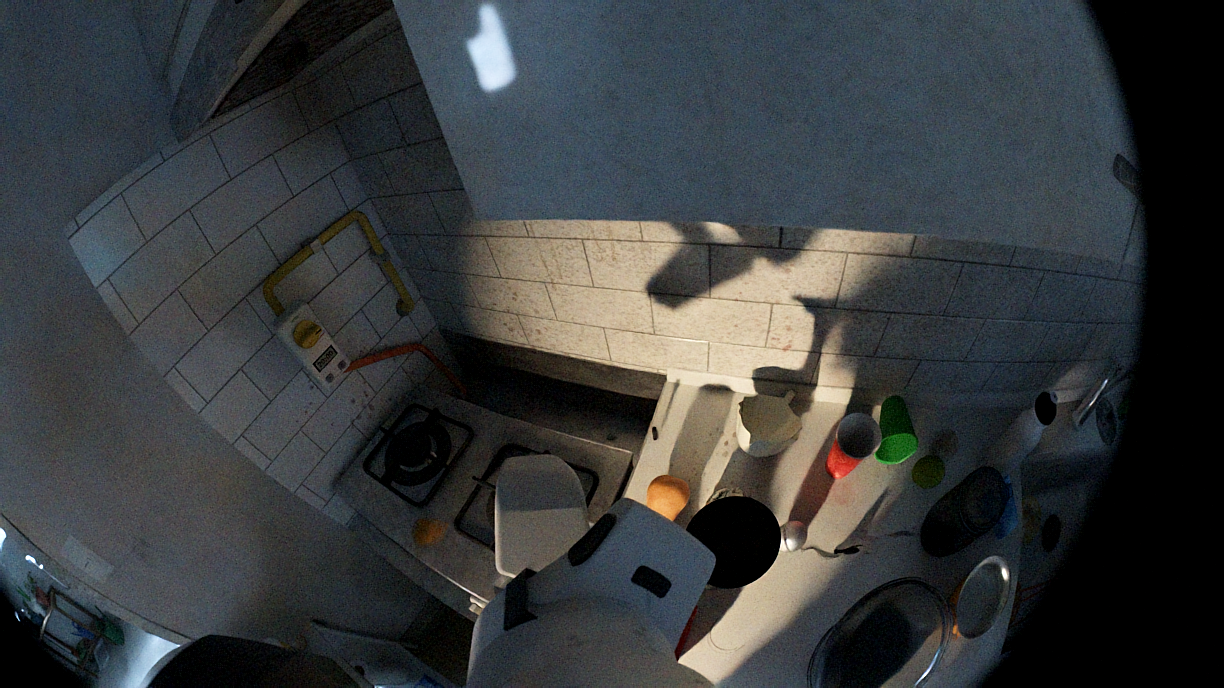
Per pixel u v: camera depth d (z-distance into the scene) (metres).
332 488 0.743
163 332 0.451
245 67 0.325
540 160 0.164
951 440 0.304
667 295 0.587
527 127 0.156
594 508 0.572
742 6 0.088
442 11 0.137
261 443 0.605
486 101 0.157
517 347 0.895
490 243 0.717
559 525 0.182
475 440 0.764
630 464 0.648
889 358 0.420
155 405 0.428
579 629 0.093
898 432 0.357
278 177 0.638
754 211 0.129
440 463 0.698
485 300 0.844
